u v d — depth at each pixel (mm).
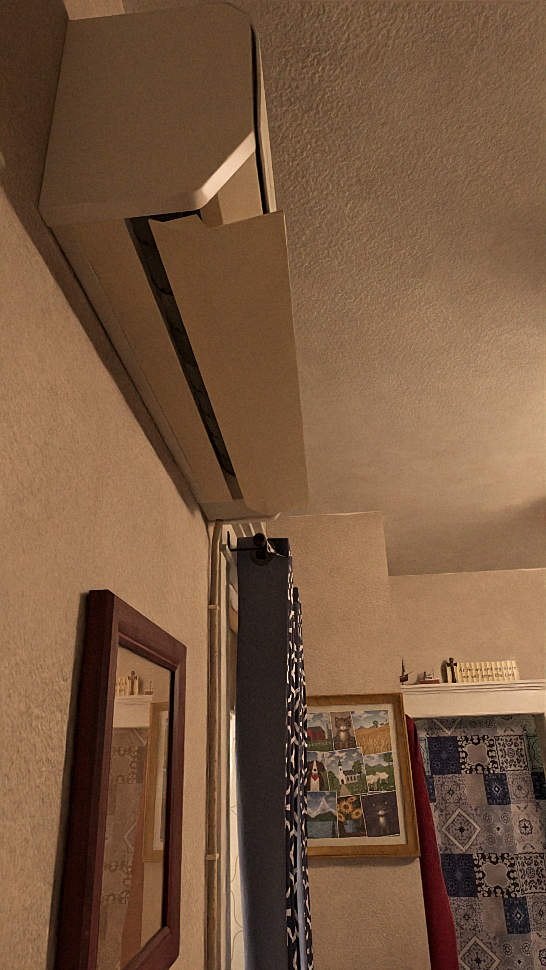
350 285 1495
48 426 568
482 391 1961
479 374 1871
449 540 3360
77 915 522
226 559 1476
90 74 644
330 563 2832
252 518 1355
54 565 562
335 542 2869
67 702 572
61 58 660
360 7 937
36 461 539
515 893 3452
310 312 1582
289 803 1373
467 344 1730
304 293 1516
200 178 571
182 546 1099
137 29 667
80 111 622
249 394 846
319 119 1101
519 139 1150
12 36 545
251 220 581
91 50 660
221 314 687
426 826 2532
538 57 1014
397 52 999
